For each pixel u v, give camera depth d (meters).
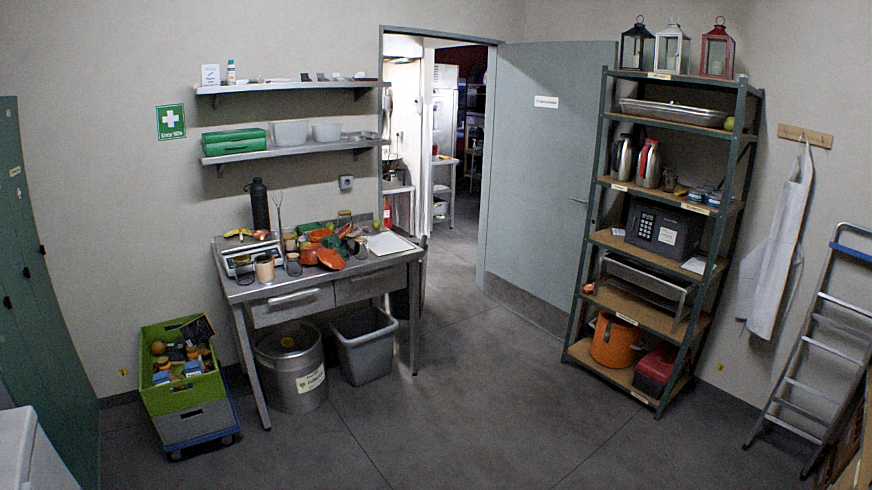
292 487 1.557
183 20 1.556
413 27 2.320
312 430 1.911
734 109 1.793
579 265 2.306
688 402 2.101
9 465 0.537
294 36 1.922
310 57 2.013
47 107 1.260
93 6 1.254
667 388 1.916
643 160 1.886
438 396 2.231
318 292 1.792
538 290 2.874
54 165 1.355
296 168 2.163
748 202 1.828
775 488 1.387
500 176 2.986
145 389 1.371
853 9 1.115
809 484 1.335
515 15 2.761
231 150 1.710
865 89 1.187
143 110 1.575
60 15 1.160
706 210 1.636
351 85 1.951
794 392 1.674
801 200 1.520
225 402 1.624
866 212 1.296
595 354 2.388
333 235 2.060
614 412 2.081
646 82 2.059
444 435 1.946
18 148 1.160
